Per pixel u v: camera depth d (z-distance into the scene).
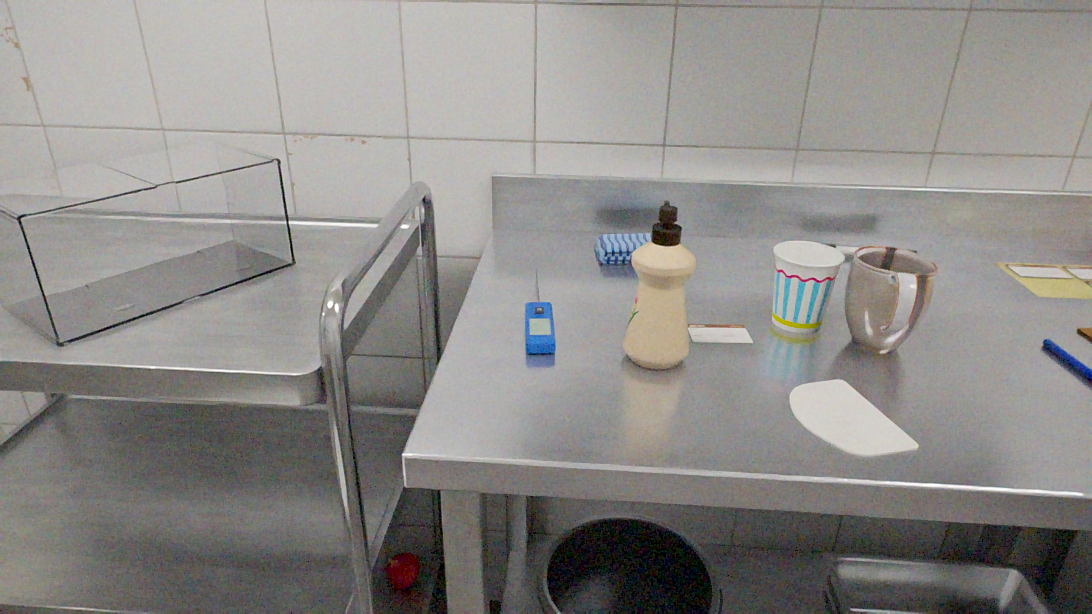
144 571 0.964
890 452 0.649
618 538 1.167
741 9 1.029
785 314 0.856
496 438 0.663
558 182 1.138
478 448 0.649
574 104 1.104
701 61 1.063
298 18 1.080
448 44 1.080
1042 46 1.021
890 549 1.432
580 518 1.458
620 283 0.984
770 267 1.042
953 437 0.674
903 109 1.071
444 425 0.680
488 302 0.924
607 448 0.651
